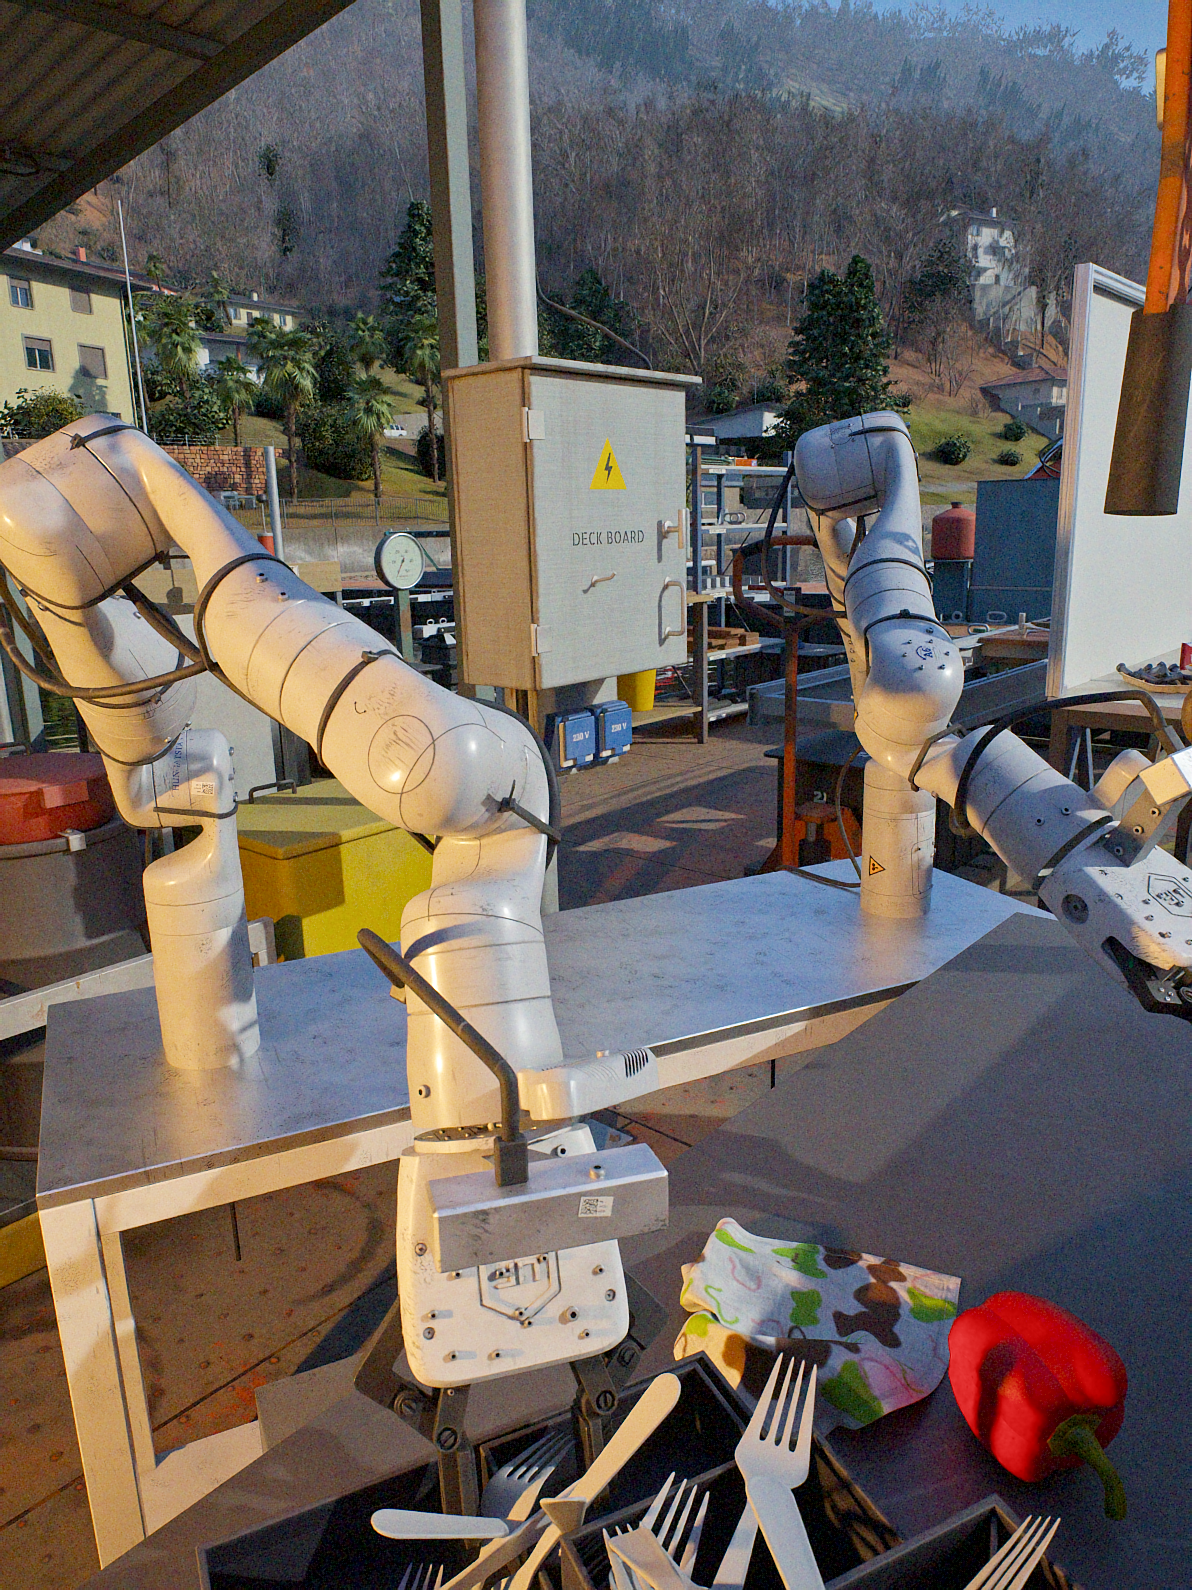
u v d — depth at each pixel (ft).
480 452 5.768
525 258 6.131
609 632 6.170
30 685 13.863
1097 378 9.094
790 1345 1.893
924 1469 1.799
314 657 1.815
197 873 3.380
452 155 7.258
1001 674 12.043
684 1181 2.605
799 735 21.547
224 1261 6.498
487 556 5.887
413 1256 1.570
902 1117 2.854
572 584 5.889
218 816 3.355
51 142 10.450
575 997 3.988
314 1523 1.604
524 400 5.516
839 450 3.337
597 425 5.863
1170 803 2.277
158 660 2.611
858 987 4.005
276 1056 3.602
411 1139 3.316
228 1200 3.110
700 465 20.338
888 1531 1.378
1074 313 8.516
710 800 16.796
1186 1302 2.158
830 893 5.006
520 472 5.605
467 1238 1.296
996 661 17.270
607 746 6.910
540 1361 1.577
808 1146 2.735
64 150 10.554
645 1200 1.359
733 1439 1.740
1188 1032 3.267
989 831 2.573
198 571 2.018
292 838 7.612
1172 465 1.804
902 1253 2.329
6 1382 5.600
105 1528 3.151
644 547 6.296
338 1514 1.619
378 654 1.776
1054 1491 1.750
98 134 10.354
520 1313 1.576
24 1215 6.353
